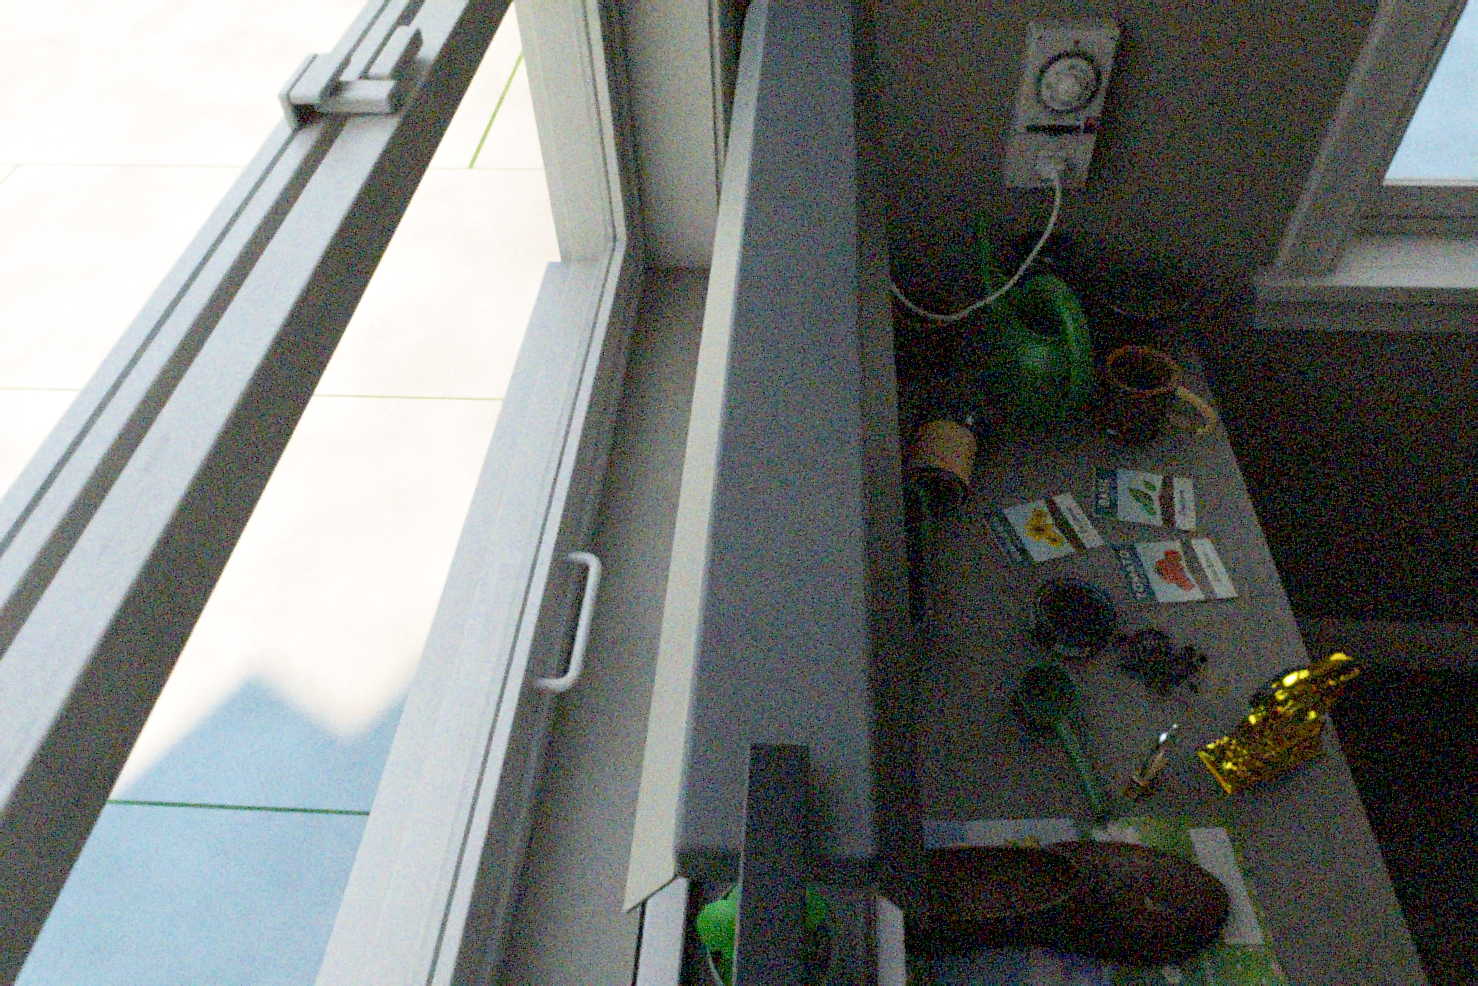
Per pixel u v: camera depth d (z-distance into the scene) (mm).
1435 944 1746
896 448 461
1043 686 1039
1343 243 1408
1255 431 1682
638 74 1034
